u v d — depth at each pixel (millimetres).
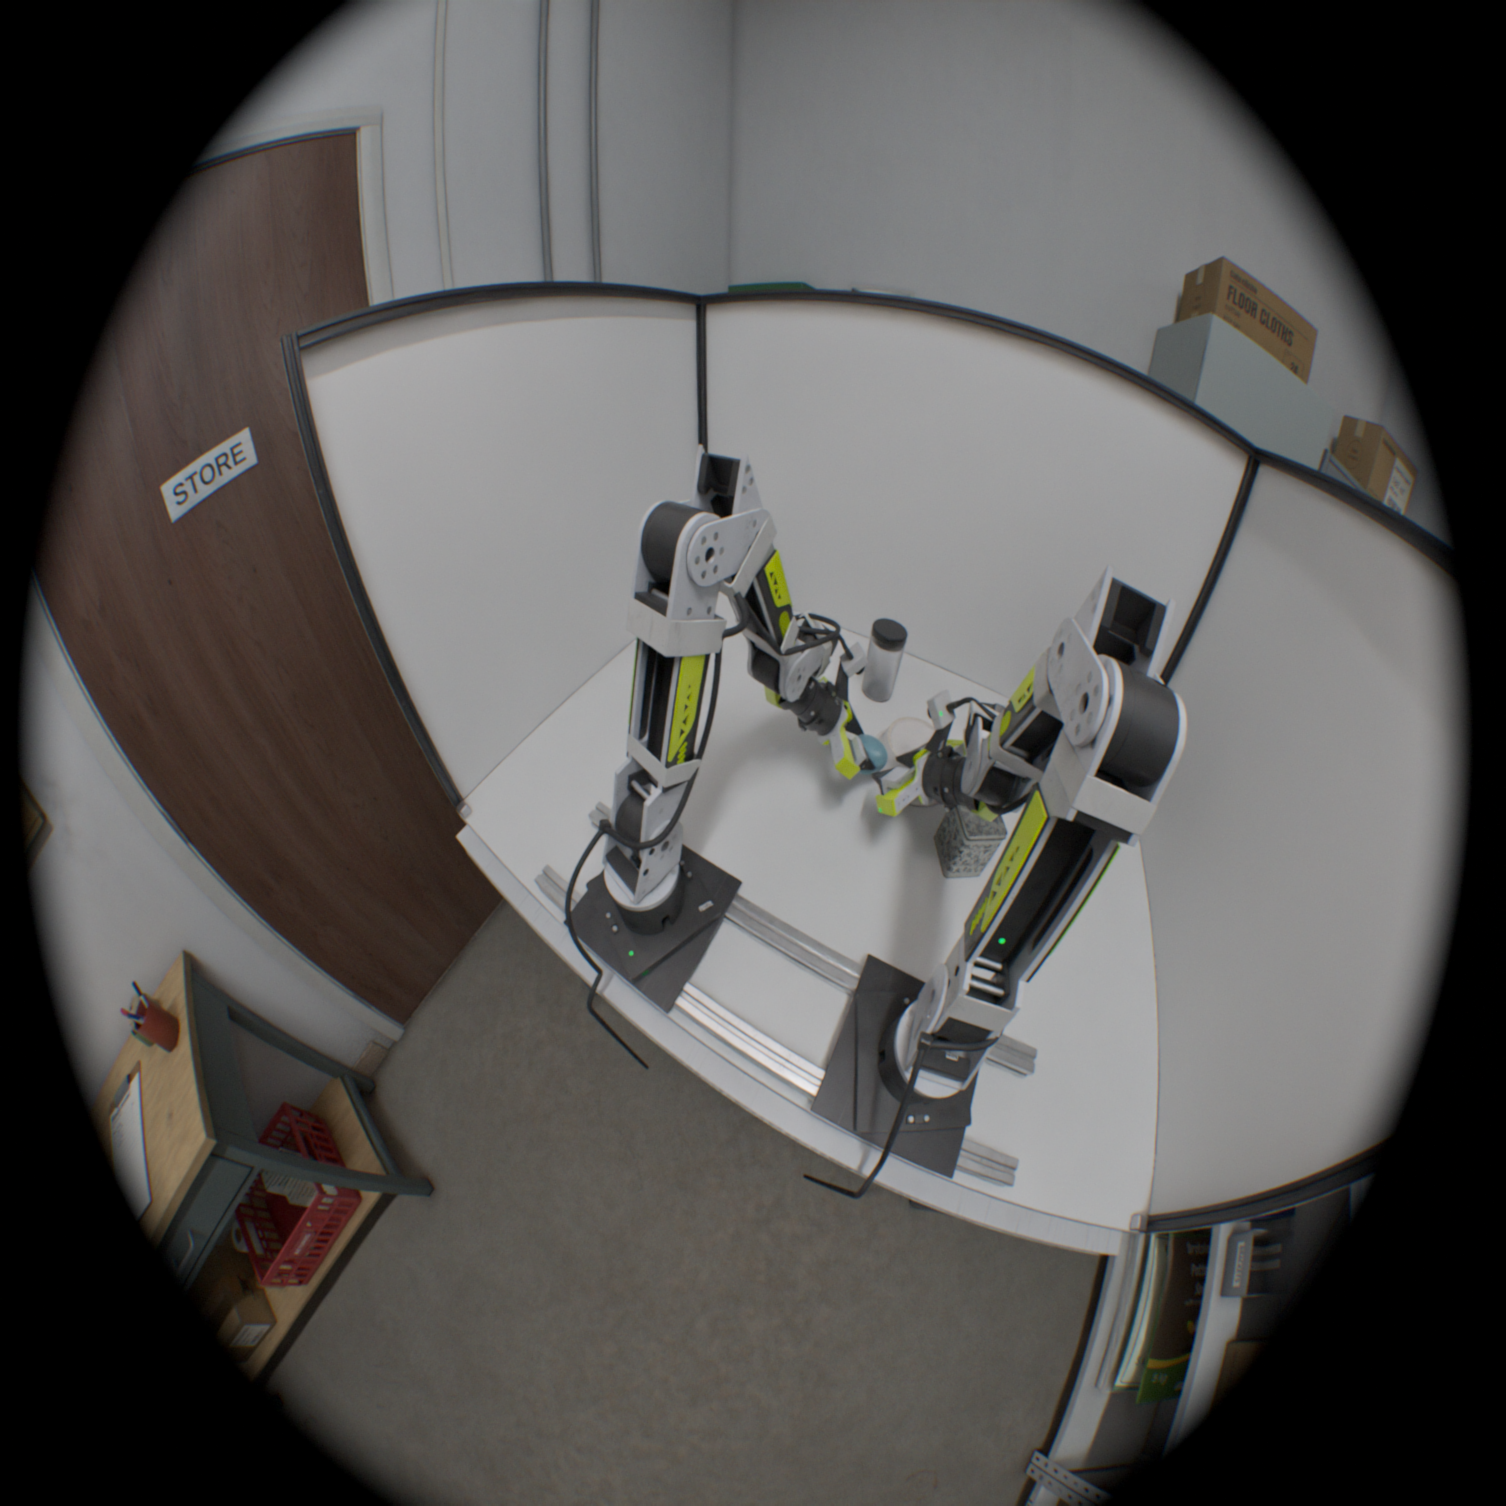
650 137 748
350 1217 484
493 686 673
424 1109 893
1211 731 446
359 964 870
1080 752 195
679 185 948
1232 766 376
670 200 959
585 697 865
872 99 692
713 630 348
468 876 1258
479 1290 572
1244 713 361
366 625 411
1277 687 287
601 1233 771
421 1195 686
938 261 1001
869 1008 429
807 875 604
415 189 377
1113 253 628
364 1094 854
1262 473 299
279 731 579
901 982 460
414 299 295
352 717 762
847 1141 372
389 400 341
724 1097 1067
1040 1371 368
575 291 492
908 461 760
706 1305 661
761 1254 764
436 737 586
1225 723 409
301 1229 326
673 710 360
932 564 852
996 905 255
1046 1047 409
